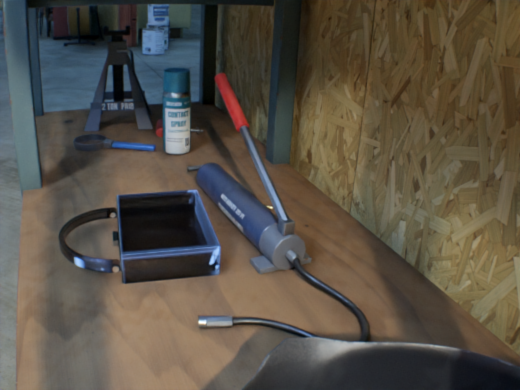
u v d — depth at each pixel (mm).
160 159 1159
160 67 3195
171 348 583
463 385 460
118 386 519
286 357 452
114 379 528
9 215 1224
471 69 662
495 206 652
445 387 466
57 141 1242
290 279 737
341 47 963
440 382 467
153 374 541
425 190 787
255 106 1407
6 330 827
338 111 1004
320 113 1073
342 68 970
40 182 968
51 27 5489
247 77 1439
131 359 560
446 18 691
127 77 2864
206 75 1615
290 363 451
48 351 556
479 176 674
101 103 1328
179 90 1125
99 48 3928
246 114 1479
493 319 671
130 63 1400
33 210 884
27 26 844
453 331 637
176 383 531
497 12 602
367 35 878
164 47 3880
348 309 676
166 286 701
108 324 614
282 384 439
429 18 724
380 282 741
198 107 1608
